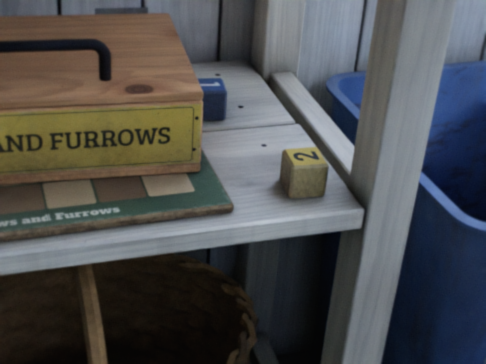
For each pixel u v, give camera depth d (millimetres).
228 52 861
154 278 920
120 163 616
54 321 922
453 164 997
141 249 577
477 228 645
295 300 1085
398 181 613
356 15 884
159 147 616
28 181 606
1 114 572
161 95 593
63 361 942
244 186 639
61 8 783
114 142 605
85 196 597
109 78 606
